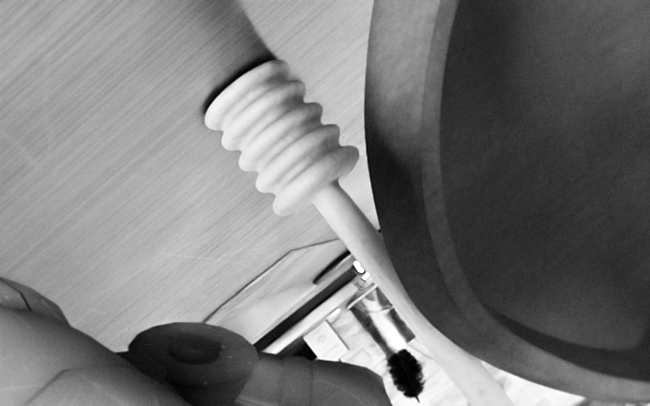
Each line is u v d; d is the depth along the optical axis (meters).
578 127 0.146
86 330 0.311
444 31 0.106
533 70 0.138
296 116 0.183
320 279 0.719
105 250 0.236
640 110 0.153
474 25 0.128
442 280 0.114
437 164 0.110
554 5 0.138
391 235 0.116
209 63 0.170
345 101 0.271
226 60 0.174
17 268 0.200
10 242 0.182
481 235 0.134
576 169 0.147
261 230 0.372
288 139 0.184
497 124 0.135
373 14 0.114
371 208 0.580
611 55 0.147
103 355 0.065
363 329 2.888
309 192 0.183
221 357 0.106
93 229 0.213
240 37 0.169
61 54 0.128
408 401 2.855
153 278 0.310
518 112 0.137
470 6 0.127
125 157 0.184
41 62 0.126
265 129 0.183
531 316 0.140
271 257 0.464
